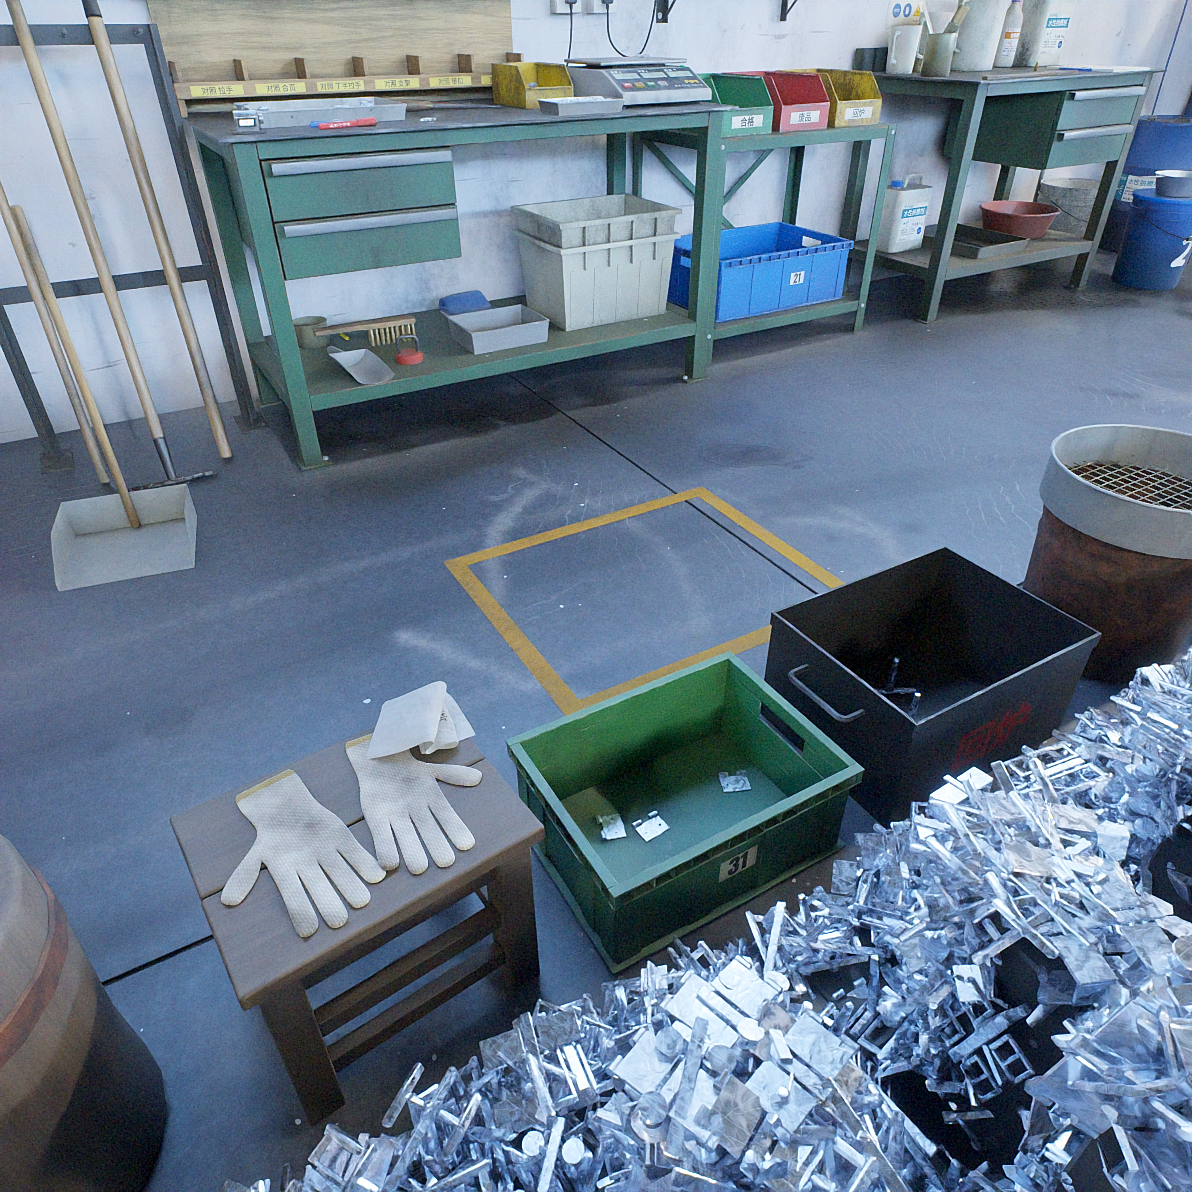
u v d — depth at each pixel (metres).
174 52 2.172
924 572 1.527
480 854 0.884
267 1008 0.800
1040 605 1.383
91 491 2.182
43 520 2.058
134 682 1.557
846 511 2.077
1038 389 2.736
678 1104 0.585
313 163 1.907
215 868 0.872
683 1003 0.660
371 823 0.911
